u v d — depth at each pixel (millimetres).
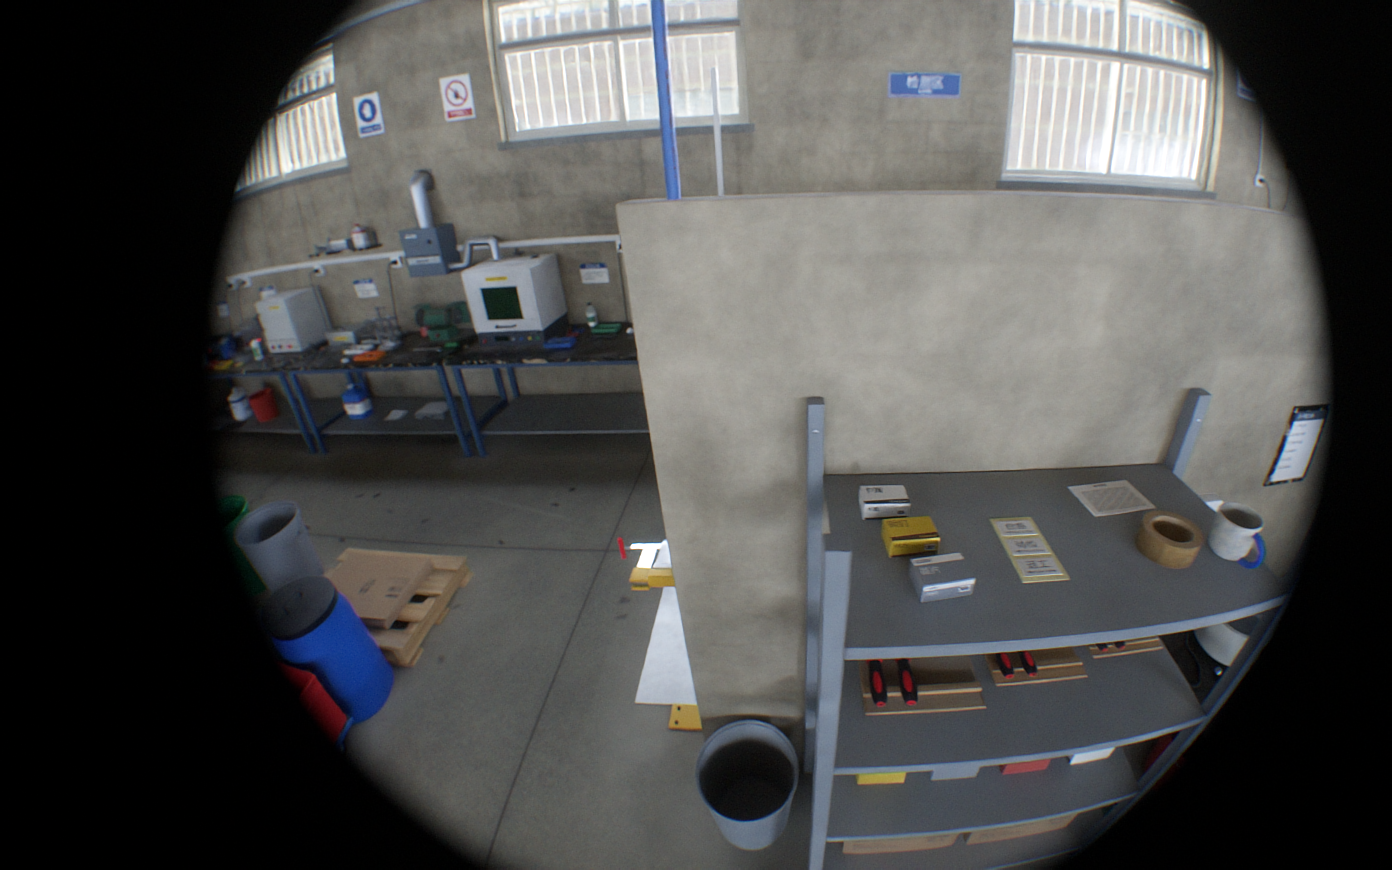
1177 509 936
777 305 953
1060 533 905
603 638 2180
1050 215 866
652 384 1032
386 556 2392
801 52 3089
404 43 3035
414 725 1737
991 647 710
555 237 3640
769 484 1135
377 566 2323
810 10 2978
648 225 894
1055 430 1057
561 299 3744
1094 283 917
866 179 3423
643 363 1012
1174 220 857
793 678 1443
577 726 1794
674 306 959
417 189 3332
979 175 3384
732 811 1513
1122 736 858
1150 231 869
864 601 791
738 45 3191
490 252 3693
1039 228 877
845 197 866
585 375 4125
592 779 1608
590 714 1842
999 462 1096
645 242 908
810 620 1270
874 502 958
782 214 881
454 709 1825
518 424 3695
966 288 930
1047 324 955
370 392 4252
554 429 3610
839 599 665
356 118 3246
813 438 1033
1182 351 970
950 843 1258
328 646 1562
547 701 1887
